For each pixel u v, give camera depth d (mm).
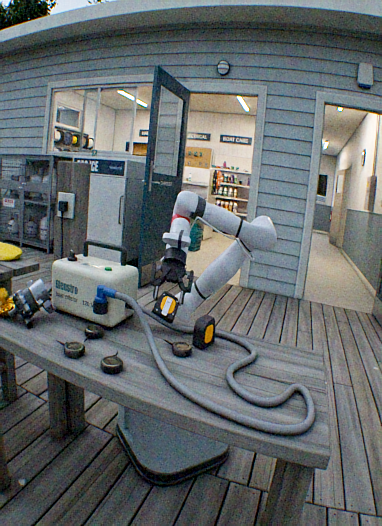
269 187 3999
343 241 8596
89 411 1602
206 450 1298
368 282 4967
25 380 1734
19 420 1421
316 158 3747
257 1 3210
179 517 1088
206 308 3328
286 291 4071
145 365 826
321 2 2982
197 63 4104
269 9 3403
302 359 950
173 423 670
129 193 4005
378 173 5064
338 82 3552
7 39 4480
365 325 3312
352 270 6339
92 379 732
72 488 1130
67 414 1428
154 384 750
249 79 3919
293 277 4023
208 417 657
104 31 4497
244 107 7910
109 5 3810
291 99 3778
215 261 1297
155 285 1049
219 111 9043
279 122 3854
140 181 4227
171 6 3542
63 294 1017
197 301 1392
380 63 3340
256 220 1235
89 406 1643
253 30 3815
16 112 5276
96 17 3893
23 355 808
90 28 4394
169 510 1113
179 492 1203
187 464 1254
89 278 973
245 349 983
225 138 9176
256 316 3270
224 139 9189
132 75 4427
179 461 1226
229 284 4283
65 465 1233
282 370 878
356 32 3380
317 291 4457
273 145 3919
